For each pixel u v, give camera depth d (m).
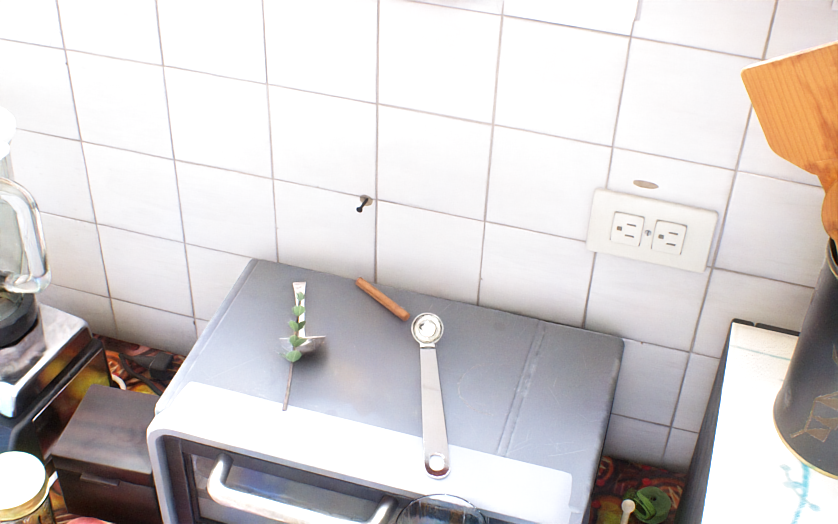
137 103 1.125
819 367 0.783
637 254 1.055
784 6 0.873
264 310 1.080
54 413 1.150
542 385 1.013
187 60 1.074
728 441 0.844
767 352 0.921
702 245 1.028
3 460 1.052
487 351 1.045
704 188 0.997
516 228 1.086
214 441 0.953
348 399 0.993
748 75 0.714
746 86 0.720
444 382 1.013
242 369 1.018
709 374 1.128
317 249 1.177
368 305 1.090
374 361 1.031
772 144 0.740
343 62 1.025
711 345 1.104
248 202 1.164
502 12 0.950
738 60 0.913
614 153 1.002
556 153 1.020
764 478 0.817
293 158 1.111
